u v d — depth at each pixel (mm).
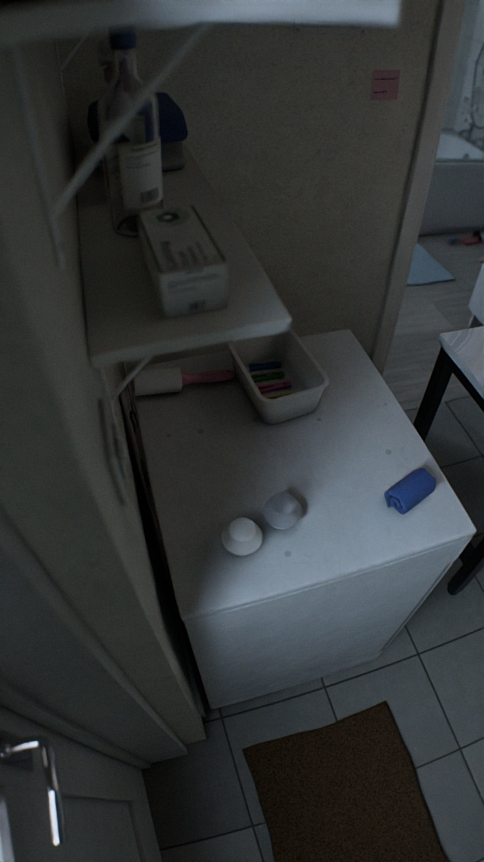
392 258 1517
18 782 506
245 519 830
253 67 993
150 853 1041
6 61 251
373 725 1382
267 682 1317
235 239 692
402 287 1606
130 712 748
